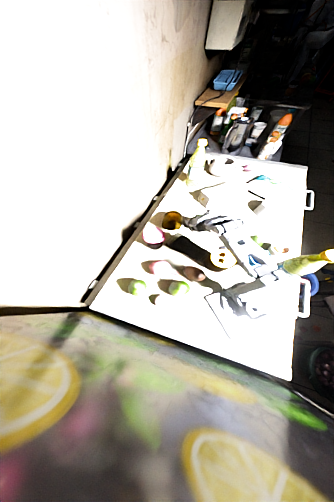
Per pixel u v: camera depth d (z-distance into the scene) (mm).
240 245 336
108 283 574
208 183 828
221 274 579
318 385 905
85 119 325
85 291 642
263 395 282
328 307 947
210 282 565
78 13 242
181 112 744
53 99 260
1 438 84
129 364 227
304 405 301
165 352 349
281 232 671
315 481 125
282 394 325
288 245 632
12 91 214
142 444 107
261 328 475
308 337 1178
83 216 443
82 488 74
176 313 517
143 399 157
